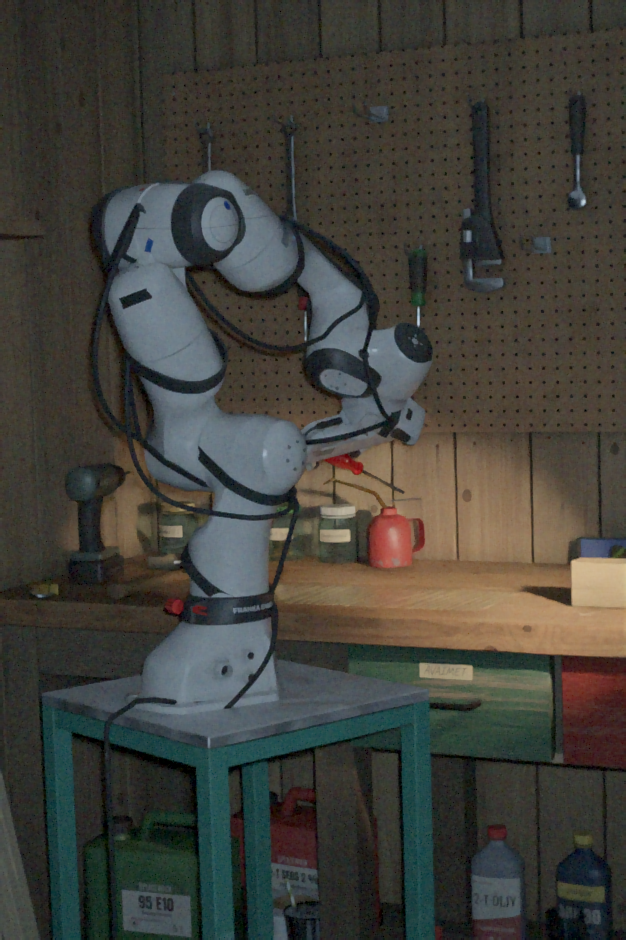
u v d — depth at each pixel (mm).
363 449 2820
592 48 3075
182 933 3034
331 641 2733
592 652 2555
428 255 3241
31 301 3178
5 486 3112
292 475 2363
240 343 3422
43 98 3206
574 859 2970
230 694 2390
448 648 2651
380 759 3403
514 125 3148
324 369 2561
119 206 2311
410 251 3223
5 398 3109
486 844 3325
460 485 3280
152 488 2357
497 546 3261
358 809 2795
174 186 2282
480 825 3327
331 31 3306
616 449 3148
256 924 2742
